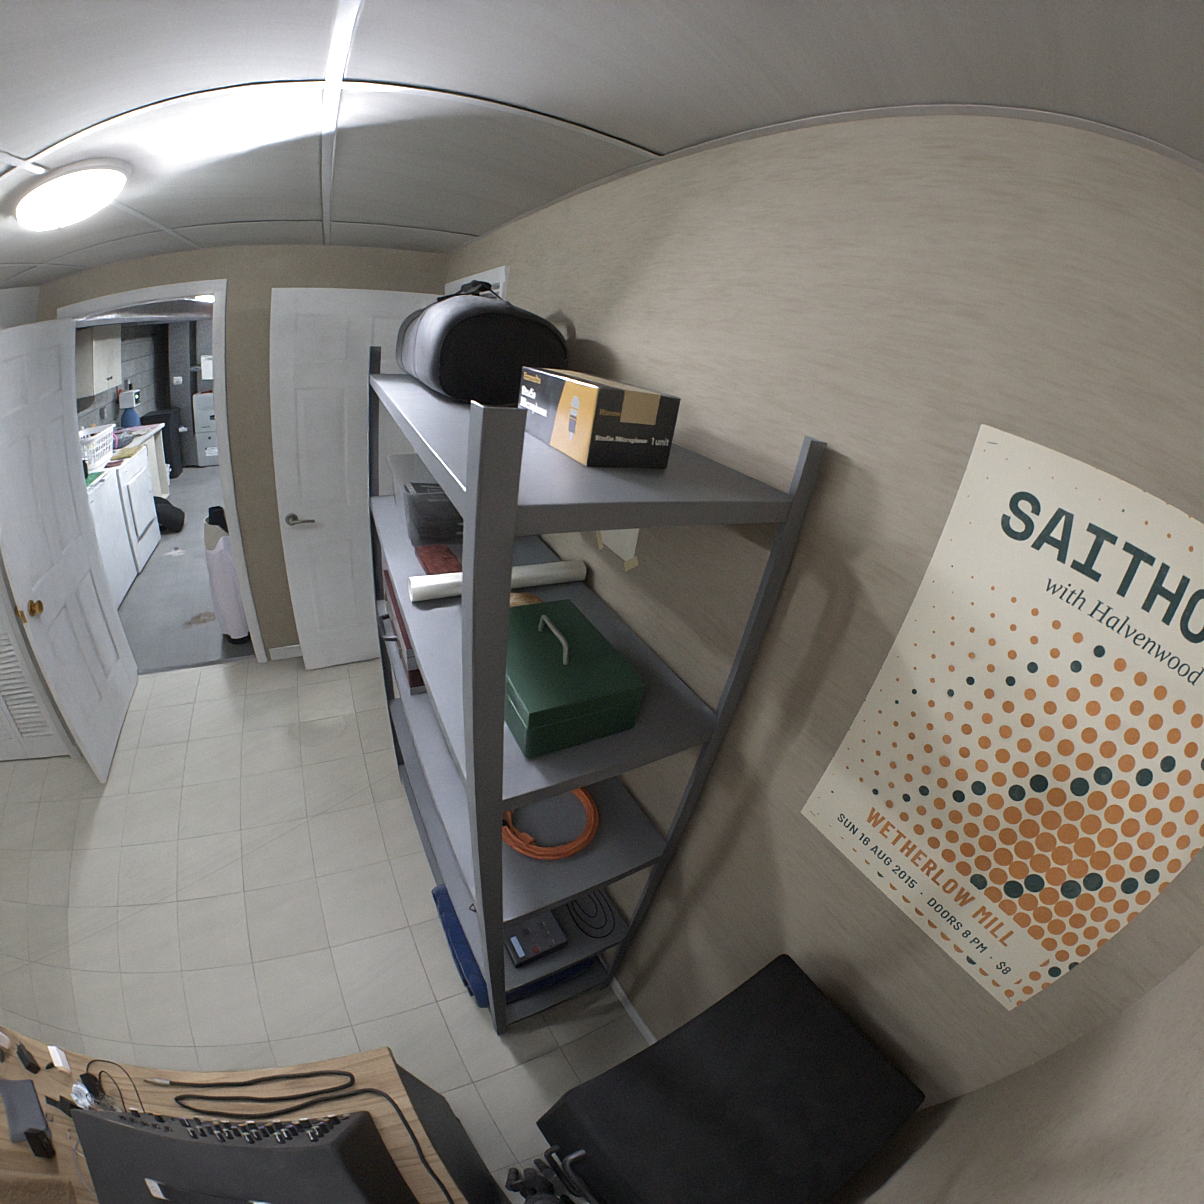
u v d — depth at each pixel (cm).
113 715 162.4
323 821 171.0
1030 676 38.9
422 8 24.8
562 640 68.3
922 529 48.0
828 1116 35.9
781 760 69.6
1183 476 24.1
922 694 49.7
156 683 203.1
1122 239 22.2
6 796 96.9
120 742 162.5
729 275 64.8
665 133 59.2
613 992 136.8
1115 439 29.3
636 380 88.4
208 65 20.1
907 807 51.7
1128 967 24.4
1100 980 27.0
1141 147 13.9
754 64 34.9
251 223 111.8
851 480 54.8
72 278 96.0
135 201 56.7
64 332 103.0
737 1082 41.1
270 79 31.4
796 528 60.0
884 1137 31.5
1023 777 39.5
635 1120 36.1
